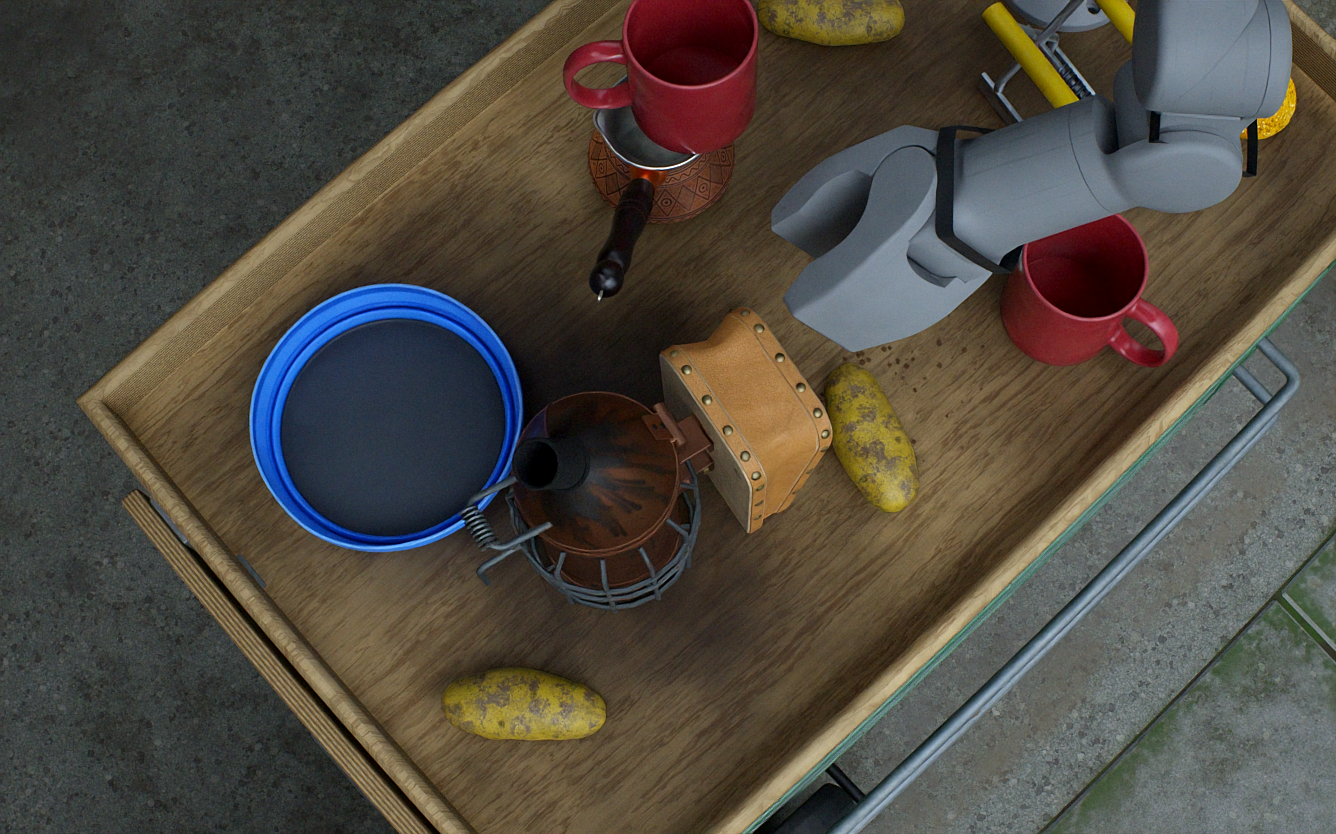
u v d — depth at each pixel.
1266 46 0.796
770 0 1.203
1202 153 0.853
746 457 0.994
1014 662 1.291
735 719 1.097
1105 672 1.889
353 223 1.193
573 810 1.083
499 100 1.216
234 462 1.148
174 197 2.061
